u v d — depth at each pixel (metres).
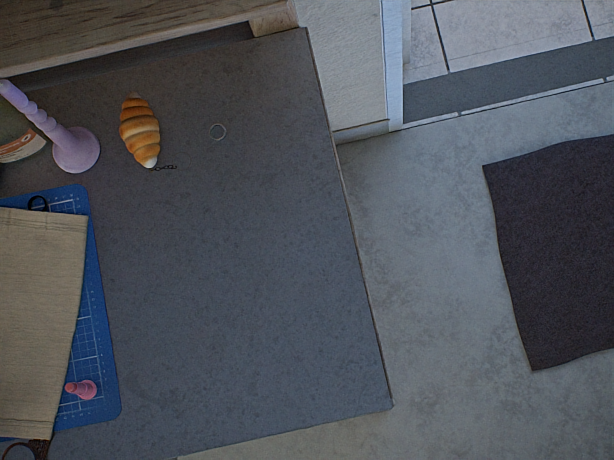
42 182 1.458
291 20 1.448
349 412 1.377
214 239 1.429
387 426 2.236
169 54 1.568
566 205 2.284
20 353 1.411
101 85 1.477
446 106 2.342
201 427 1.387
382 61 1.897
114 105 1.471
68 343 1.410
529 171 2.297
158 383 1.400
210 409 1.390
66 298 1.420
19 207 1.451
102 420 1.394
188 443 1.384
